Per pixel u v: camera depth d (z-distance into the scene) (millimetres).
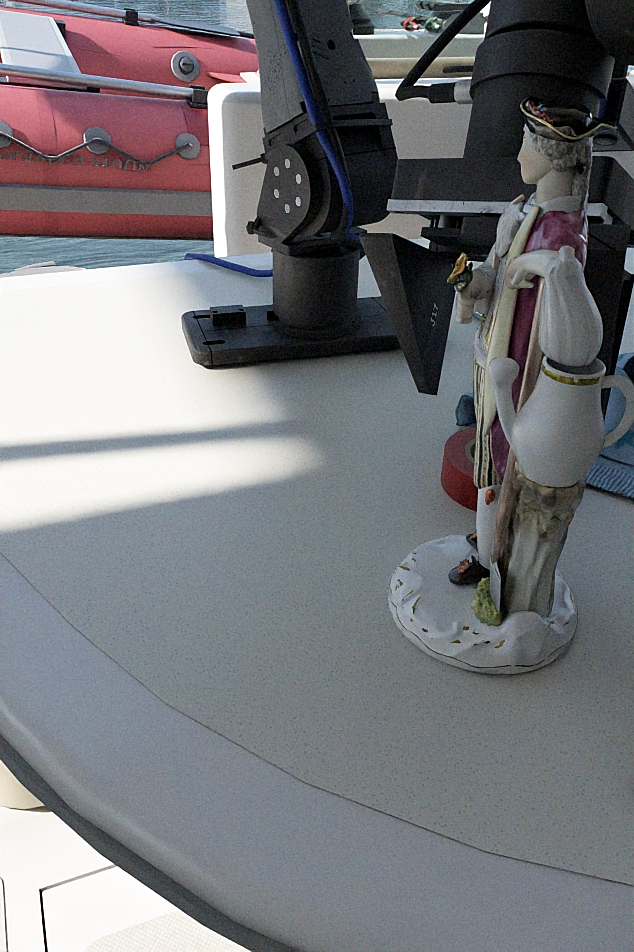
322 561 368
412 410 495
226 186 1155
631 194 339
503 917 233
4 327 588
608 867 246
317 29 467
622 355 487
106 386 512
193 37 3343
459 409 471
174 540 379
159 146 2325
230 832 254
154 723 289
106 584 351
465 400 470
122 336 580
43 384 512
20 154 2186
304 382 524
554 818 260
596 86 335
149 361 545
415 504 409
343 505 407
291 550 375
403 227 1270
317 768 274
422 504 409
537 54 328
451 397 511
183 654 317
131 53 3217
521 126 335
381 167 490
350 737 285
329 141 459
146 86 2361
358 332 560
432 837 254
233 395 506
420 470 436
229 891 241
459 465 406
